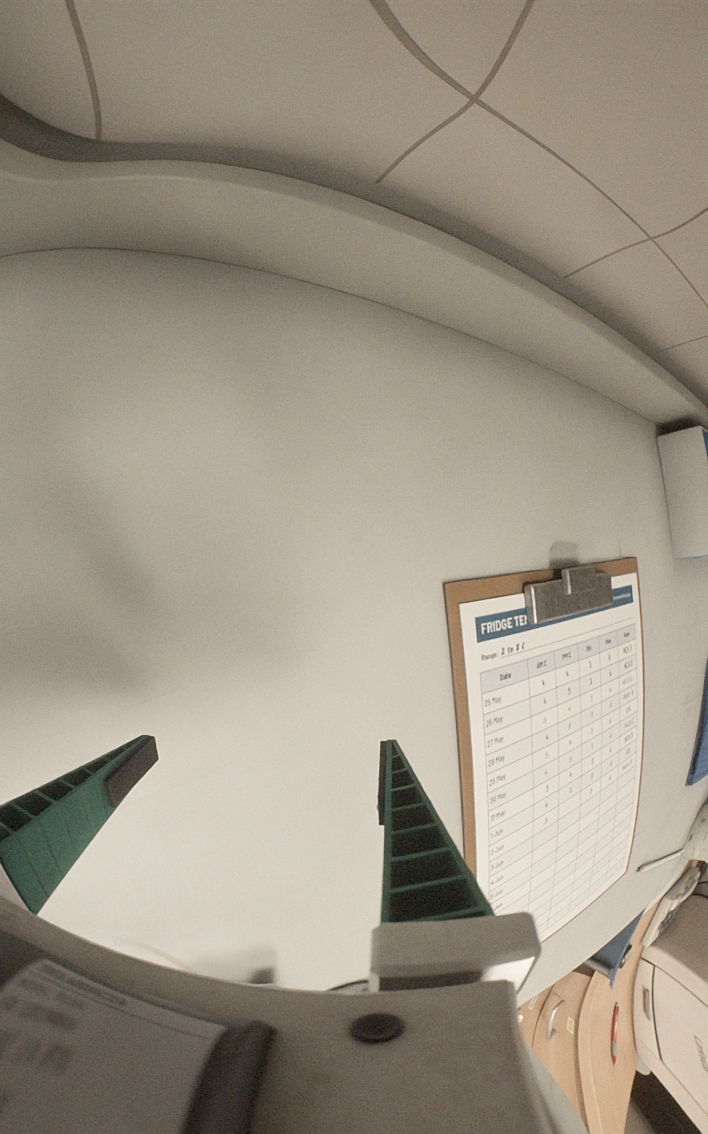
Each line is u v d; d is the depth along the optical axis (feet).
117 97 0.376
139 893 0.597
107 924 0.562
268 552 0.738
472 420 0.963
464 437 0.947
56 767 0.569
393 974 0.169
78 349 0.617
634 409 1.300
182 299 0.696
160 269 0.679
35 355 0.585
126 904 0.584
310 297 0.806
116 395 0.644
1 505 0.561
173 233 0.630
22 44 0.346
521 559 0.998
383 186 0.680
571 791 1.027
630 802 1.171
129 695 0.628
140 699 0.634
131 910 0.586
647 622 1.254
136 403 0.657
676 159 0.434
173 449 0.680
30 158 0.386
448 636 0.886
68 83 0.364
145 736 0.502
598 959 2.211
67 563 0.602
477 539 0.941
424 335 0.923
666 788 1.329
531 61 0.352
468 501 0.937
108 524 0.631
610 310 0.968
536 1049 2.565
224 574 0.704
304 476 0.776
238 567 0.715
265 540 0.737
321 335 0.810
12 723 0.547
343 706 0.779
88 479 0.621
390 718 0.819
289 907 0.704
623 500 1.228
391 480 0.854
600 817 1.091
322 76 0.374
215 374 0.716
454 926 0.193
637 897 1.303
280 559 0.747
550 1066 2.447
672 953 2.381
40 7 0.329
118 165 0.451
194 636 0.677
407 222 0.676
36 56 0.350
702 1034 2.205
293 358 0.781
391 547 0.844
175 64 0.352
